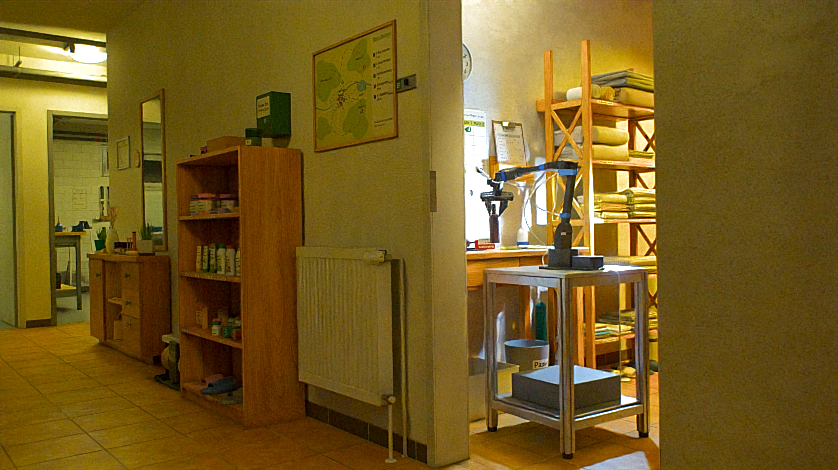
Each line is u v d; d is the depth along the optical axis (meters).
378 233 2.795
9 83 6.444
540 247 3.381
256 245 3.100
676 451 1.696
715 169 1.597
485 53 3.708
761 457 1.519
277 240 3.164
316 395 3.205
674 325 1.694
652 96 3.968
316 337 2.990
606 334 3.793
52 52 6.386
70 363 4.716
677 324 1.687
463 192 2.621
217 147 3.403
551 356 3.862
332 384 2.892
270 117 3.286
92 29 5.690
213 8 4.056
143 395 3.750
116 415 3.348
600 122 4.318
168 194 4.712
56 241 7.888
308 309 3.041
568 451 2.598
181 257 3.676
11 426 3.189
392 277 2.726
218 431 3.049
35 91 6.576
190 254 3.706
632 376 3.952
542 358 3.499
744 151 1.538
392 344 2.734
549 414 2.700
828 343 1.400
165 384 4.012
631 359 4.493
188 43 4.375
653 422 3.067
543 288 3.982
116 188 5.678
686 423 1.671
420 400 2.602
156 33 4.843
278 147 3.453
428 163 2.522
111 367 4.550
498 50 3.768
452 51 2.590
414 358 2.626
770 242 1.494
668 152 1.699
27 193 6.529
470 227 3.633
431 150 2.524
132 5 5.108
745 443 1.549
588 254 3.652
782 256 1.473
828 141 1.393
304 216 3.262
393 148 2.706
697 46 1.629
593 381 2.801
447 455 2.563
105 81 6.638
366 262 2.553
